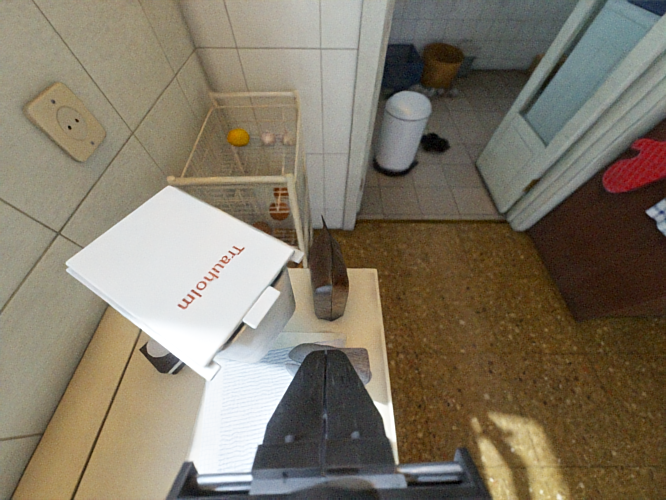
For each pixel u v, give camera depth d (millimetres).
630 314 1036
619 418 951
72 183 355
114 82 424
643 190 907
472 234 1424
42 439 315
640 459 885
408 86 2300
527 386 1008
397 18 2236
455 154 1820
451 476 121
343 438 121
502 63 2543
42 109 311
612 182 937
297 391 157
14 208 290
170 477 297
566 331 1129
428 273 1285
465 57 2328
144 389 346
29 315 305
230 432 319
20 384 296
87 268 174
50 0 327
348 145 955
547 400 982
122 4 440
